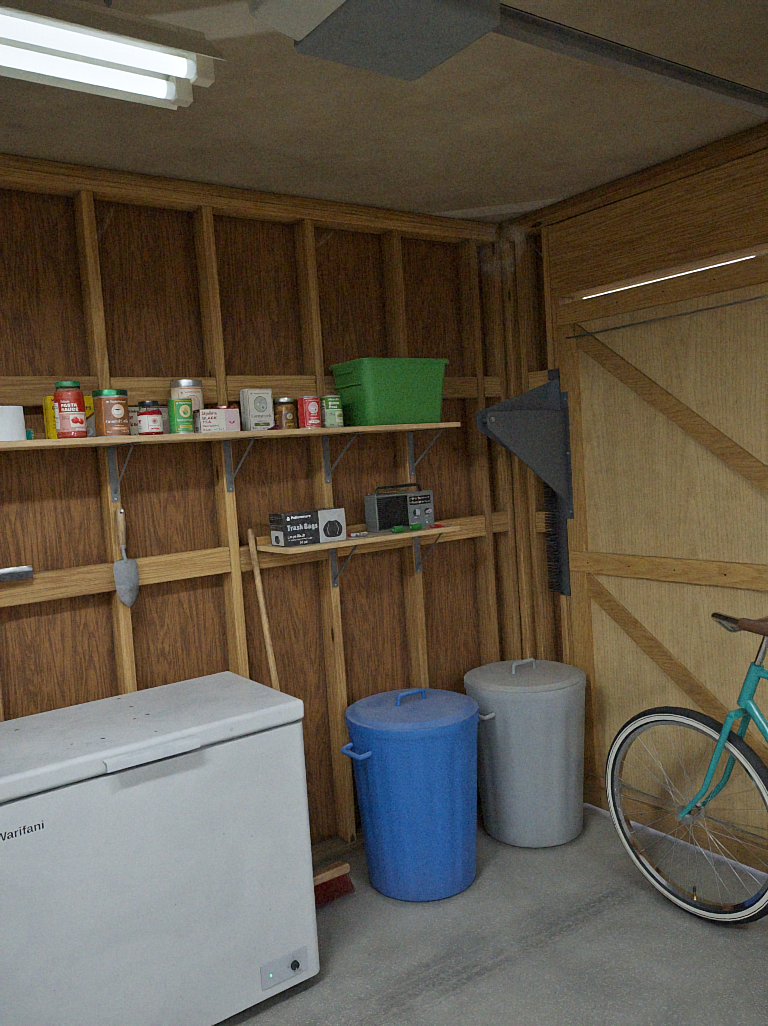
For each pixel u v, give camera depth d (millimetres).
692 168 2909
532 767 3175
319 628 3290
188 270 2954
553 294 3463
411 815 2851
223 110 2311
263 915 2360
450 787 2863
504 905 2840
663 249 3028
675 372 3031
